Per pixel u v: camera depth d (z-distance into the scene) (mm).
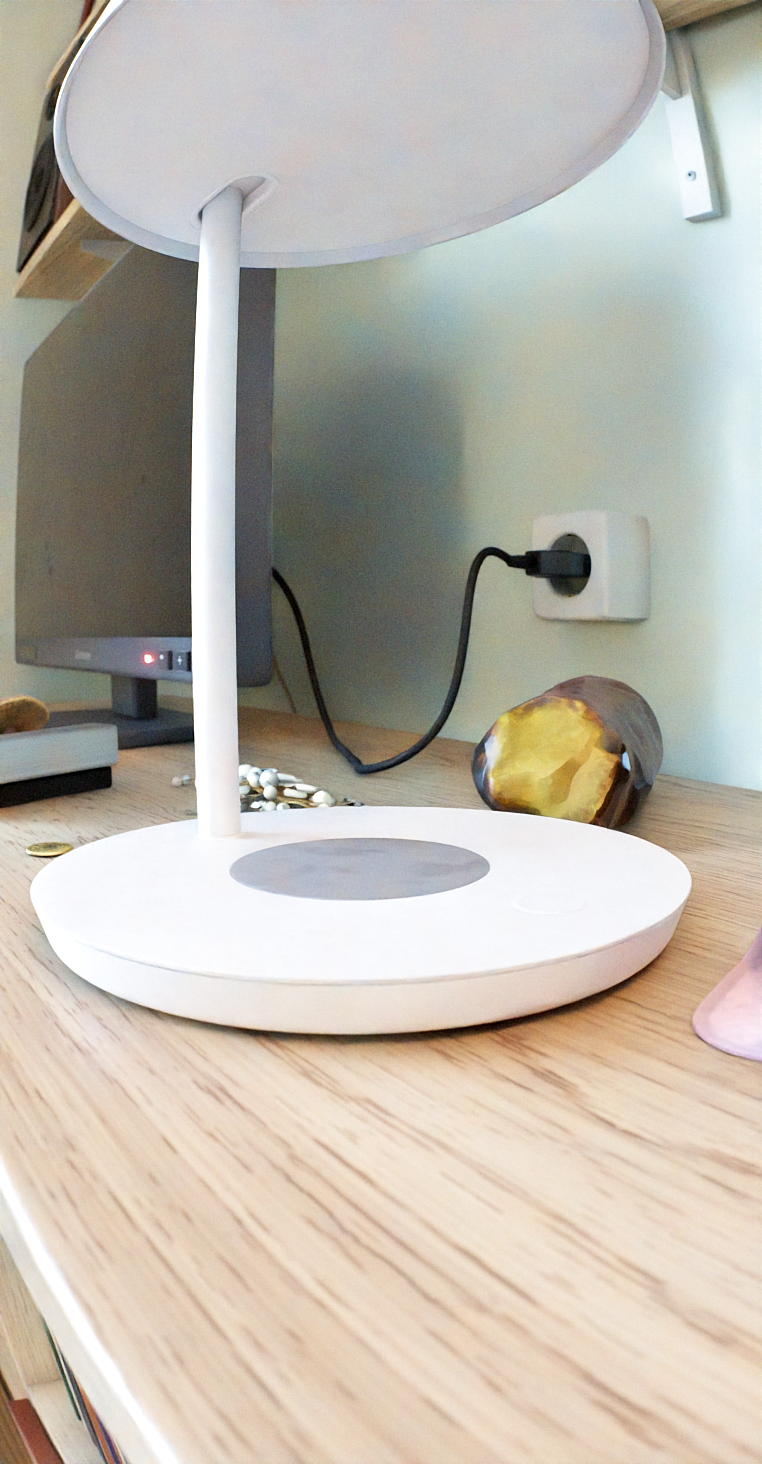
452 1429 87
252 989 194
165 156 253
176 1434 85
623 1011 213
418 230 336
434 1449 84
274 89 232
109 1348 100
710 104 455
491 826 336
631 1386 92
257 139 257
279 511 955
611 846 301
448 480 727
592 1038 199
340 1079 183
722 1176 139
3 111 1063
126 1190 139
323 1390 95
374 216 320
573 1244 125
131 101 220
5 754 449
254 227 310
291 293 904
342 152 274
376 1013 194
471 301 678
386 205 314
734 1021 199
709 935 263
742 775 528
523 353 640
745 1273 112
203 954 204
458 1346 103
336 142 267
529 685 675
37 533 865
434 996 194
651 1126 159
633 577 563
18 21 1023
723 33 426
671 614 561
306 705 939
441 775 552
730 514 514
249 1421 88
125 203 273
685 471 537
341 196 302
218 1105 171
